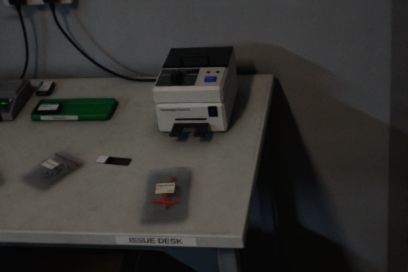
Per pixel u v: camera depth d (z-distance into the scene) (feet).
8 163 5.264
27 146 5.427
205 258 6.314
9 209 4.802
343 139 6.243
